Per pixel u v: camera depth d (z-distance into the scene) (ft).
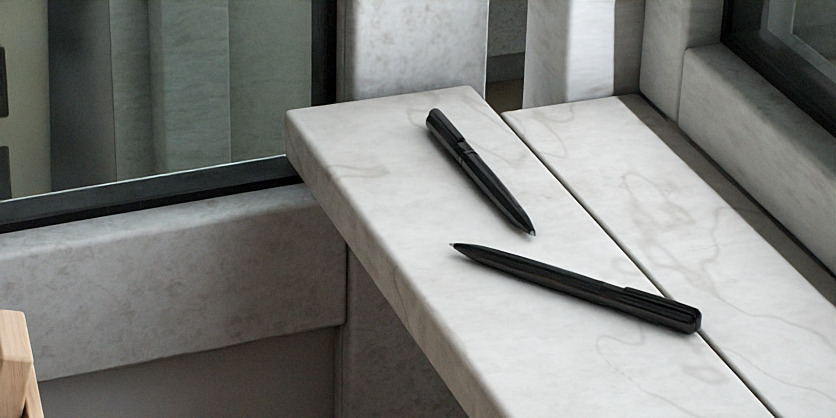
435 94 4.128
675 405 3.214
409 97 4.114
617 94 4.155
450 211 3.723
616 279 3.534
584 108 4.090
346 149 3.918
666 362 3.317
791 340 3.382
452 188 3.797
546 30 4.144
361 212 3.716
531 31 4.214
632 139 3.981
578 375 3.280
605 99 4.127
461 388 3.346
